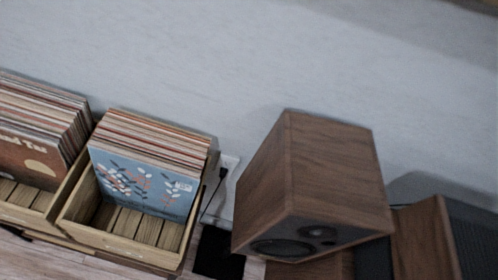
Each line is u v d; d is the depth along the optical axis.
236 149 0.811
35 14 0.574
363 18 0.423
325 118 0.619
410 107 0.538
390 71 0.485
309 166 0.495
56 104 0.694
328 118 0.616
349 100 0.560
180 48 0.556
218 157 0.874
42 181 0.836
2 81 0.695
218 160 0.857
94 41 0.596
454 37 0.414
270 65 0.537
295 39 0.479
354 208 0.470
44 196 0.892
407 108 0.542
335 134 0.545
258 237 0.607
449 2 0.379
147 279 1.258
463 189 0.708
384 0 0.396
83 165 0.782
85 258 1.252
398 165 0.692
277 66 0.535
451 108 0.518
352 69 0.500
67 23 0.573
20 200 0.872
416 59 0.456
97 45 0.604
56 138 0.648
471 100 0.494
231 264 1.337
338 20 0.435
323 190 0.476
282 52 0.507
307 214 0.447
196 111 0.710
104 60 0.637
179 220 0.903
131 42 0.574
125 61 0.623
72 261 1.237
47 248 1.244
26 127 0.648
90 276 1.221
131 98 0.731
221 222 1.361
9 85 0.701
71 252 1.254
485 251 0.469
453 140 0.581
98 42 0.596
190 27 0.510
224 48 0.530
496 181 0.653
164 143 0.697
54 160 0.699
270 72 0.551
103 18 0.541
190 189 0.710
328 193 0.475
